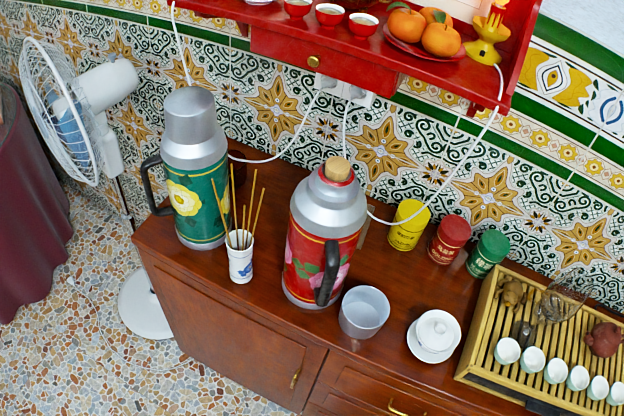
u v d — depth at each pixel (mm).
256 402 1533
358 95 861
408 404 909
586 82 645
